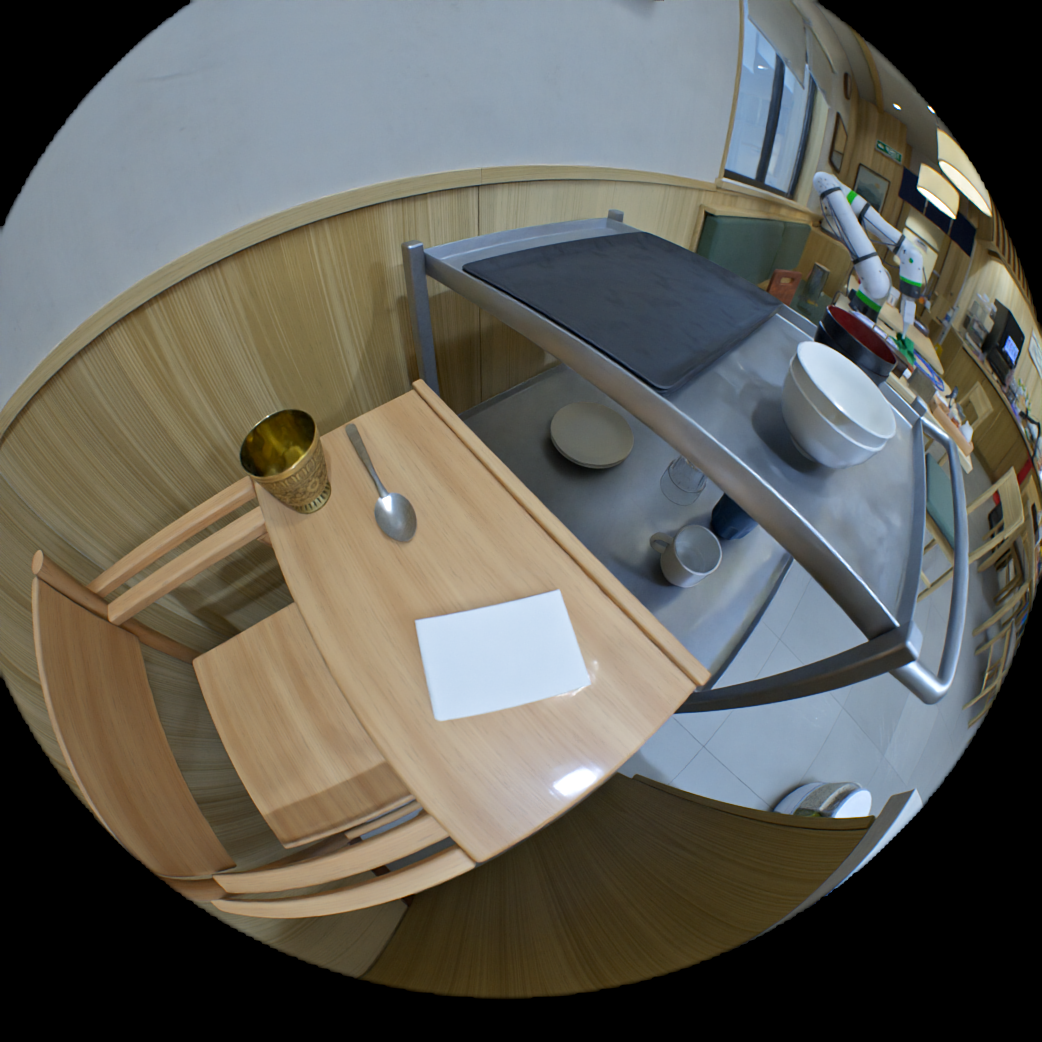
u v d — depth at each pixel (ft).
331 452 1.289
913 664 0.334
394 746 0.693
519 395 2.600
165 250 0.834
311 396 1.801
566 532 1.078
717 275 1.544
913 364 2.473
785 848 0.377
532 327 1.108
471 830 0.550
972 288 3.758
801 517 0.622
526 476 2.160
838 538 0.656
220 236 0.962
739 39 1.236
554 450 2.289
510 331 2.486
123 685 0.626
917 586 0.464
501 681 0.779
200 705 1.453
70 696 0.303
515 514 1.152
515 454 2.262
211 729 1.376
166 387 1.166
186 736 1.100
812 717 2.191
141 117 0.360
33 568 0.413
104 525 1.158
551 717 0.763
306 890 0.695
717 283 1.469
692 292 1.349
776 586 1.636
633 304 1.213
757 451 0.835
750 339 1.215
